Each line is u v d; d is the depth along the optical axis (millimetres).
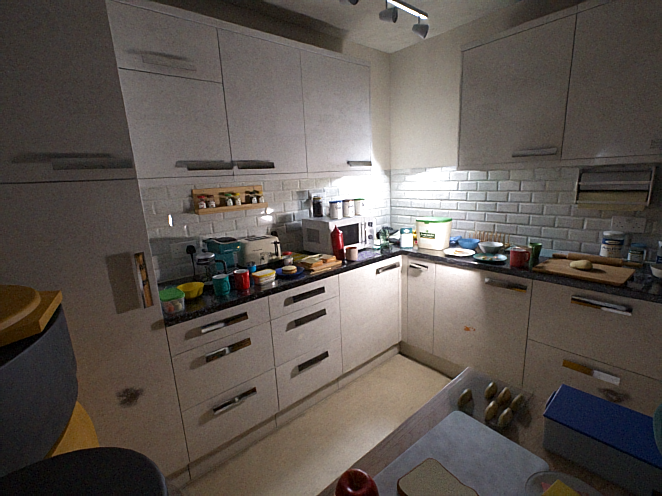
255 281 1750
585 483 559
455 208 2620
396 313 2471
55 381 608
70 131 1084
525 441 670
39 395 558
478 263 1946
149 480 195
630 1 1461
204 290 1691
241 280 1660
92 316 1199
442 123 2580
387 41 2563
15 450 502
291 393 1892
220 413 1605
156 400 1394
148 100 1436
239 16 1949
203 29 1541
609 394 1579
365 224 2334
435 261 2200
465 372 906
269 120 1832
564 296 1648
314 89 2000
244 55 1686
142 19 1380
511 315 1870
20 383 520
